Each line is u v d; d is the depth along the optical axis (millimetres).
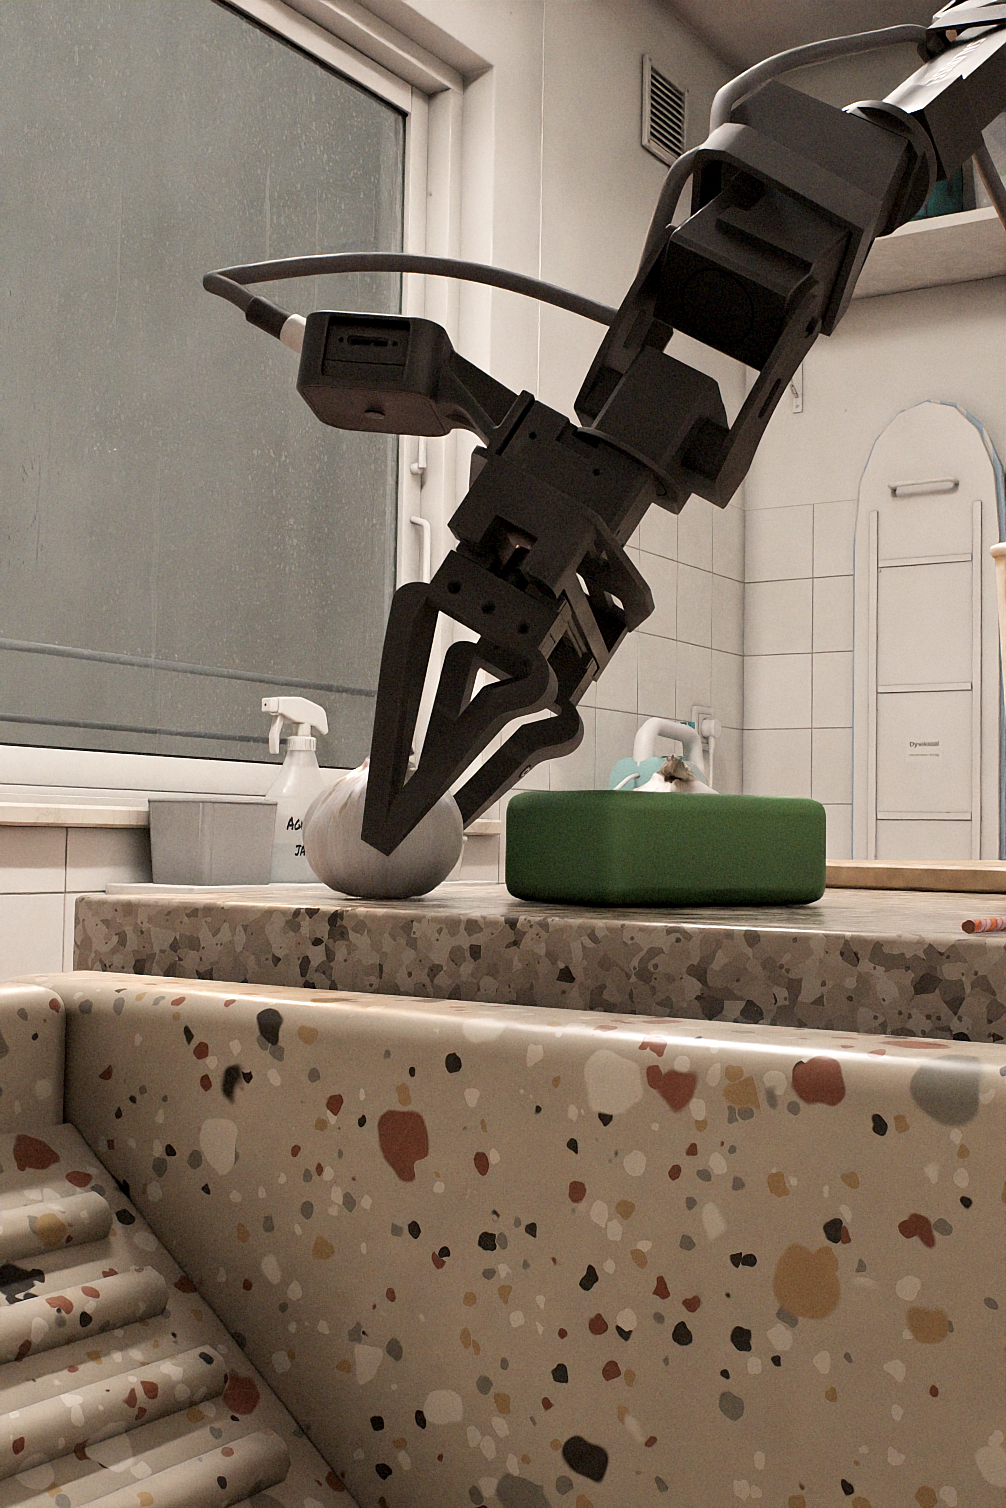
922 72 665
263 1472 364
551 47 2854
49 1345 365
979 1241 308
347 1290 385
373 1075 384
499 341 2705
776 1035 348
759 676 3432
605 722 2971
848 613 3335
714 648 3340
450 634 2684
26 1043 422
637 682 3075
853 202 553
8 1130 417
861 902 573
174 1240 414
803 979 384
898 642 3213
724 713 3374
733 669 3412
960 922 434
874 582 3239
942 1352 310
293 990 430
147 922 496
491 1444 362
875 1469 316
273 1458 368
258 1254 400
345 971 456
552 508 474
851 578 3335
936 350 3267
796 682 3387
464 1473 365
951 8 733
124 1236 409
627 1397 345
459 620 498
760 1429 329
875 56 3369
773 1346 328
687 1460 337
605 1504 346
